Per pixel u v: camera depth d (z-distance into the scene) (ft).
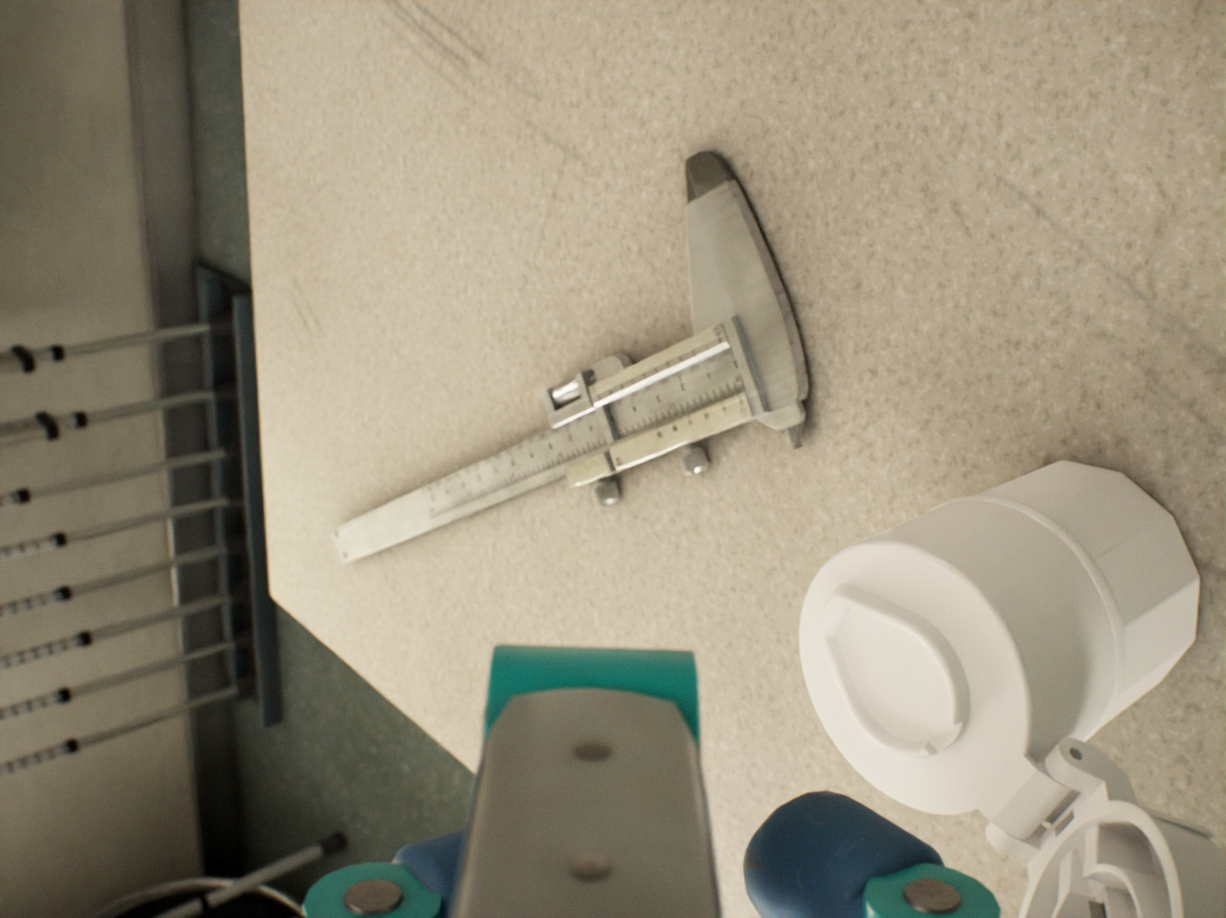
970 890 0.435
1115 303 0.779
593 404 1.148
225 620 8.992
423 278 1.344
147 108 7.568
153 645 8.835
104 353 7.928
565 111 1.118
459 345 1.321
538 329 1.216
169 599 8.801
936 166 0.853
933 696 0.699
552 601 1.299
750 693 1.107
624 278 1.110
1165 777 0.824
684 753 0.274
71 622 8.371
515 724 0.281
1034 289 0.819
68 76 7.244
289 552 1.740
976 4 0.804
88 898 9.152
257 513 8.053
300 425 1.630
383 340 1.432
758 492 1.046
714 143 0.997
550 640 1.317
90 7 7.197
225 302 7.808
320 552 1.668
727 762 1.150
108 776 8.935
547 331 1.207
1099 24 0.747
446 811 7.252
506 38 1.156
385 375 1.445
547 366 1.218
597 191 1.111
